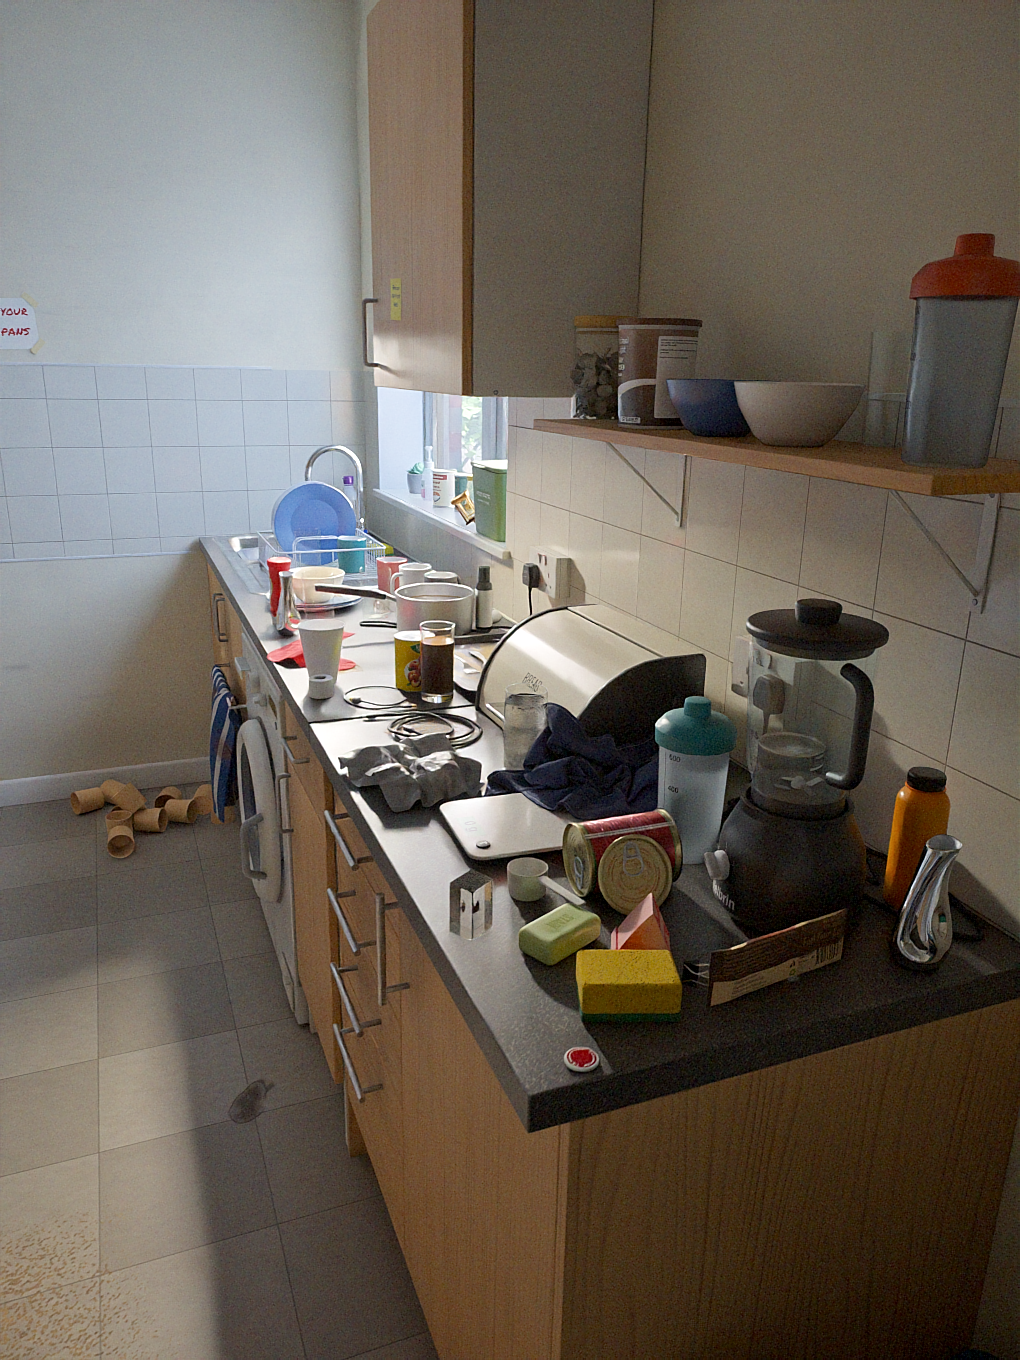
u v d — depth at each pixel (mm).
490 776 1468
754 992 1005
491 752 1611
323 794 1785
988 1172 1141
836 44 1239
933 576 1173
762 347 1430
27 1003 2446
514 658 1719
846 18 1219
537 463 2208
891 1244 1111
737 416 1283
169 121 3123
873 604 1270
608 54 1600
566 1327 954
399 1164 1562
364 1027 1577
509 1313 1100
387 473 3488
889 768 1271
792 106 1324
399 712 1789
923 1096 1057
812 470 1026
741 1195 994
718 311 1522
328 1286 1715
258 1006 2451
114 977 2554
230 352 3376
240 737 2493
